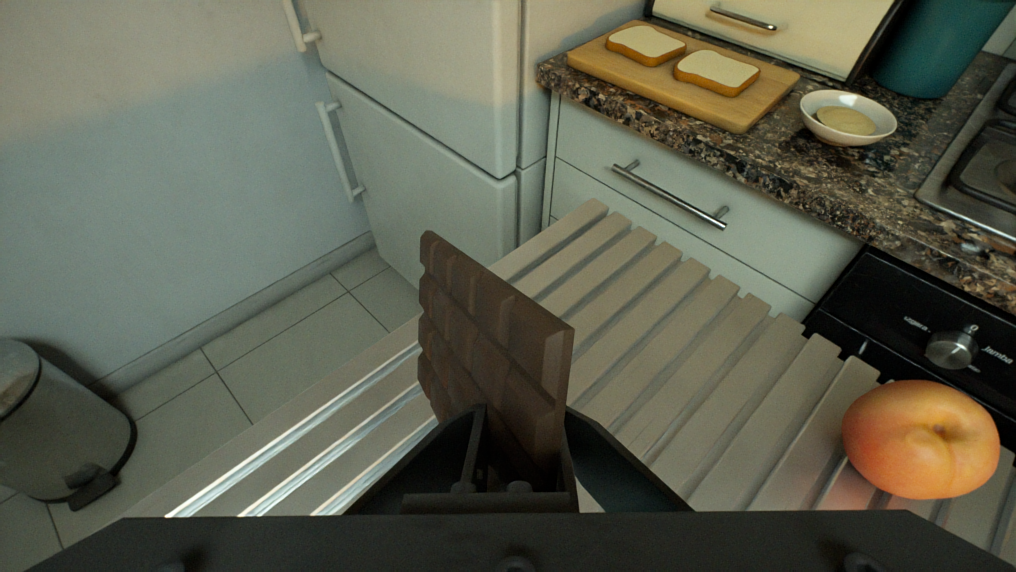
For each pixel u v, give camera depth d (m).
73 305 1.147
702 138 0.615
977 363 0.521
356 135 1.228
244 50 1.105
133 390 1.357
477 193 0.954
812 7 0.708
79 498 1.125
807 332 0.655
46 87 0.902
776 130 0.632
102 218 1.089
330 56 1.087
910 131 0.639
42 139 0.939
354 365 0.388
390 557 0.054
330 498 0.321
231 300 1.455
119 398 1.340
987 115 0.660
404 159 1.106
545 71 0.738
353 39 0.971
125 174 1.073
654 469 0.339
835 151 0.603
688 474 0.337
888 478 0.301
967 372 0.534
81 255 1.100
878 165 0.585
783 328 0.423
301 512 0.315
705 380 0.387
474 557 0.054
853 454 0.322
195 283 1.340
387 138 1.109
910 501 0.329
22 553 1.088
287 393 1.362
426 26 0.780
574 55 0.723
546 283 0.451
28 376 0.978
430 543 0.055
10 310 1.060
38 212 0.999
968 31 0.623
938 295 0.512
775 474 0.339
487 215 0.974
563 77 0.719
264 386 1.375
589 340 0.424
